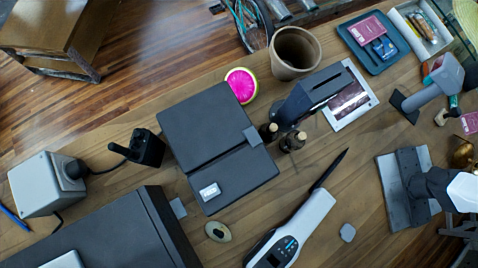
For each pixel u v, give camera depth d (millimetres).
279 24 1565
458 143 555
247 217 438
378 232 459
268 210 447
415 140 535
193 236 416
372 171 497
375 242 452
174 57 1553
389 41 600
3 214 365
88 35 1348
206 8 1703
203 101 368
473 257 1235
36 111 1323
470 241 1360
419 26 635
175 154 341
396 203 472
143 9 1636
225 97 375
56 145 1287
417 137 539
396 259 1351
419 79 594
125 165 435
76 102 1380
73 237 297
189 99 366
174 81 1504
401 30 626
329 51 572
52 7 1070
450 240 1430
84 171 375
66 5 1083
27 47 1001
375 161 504
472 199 286
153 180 435
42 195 314
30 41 998
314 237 442
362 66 574
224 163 345
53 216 386
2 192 377
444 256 1389
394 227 456
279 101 507
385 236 458
